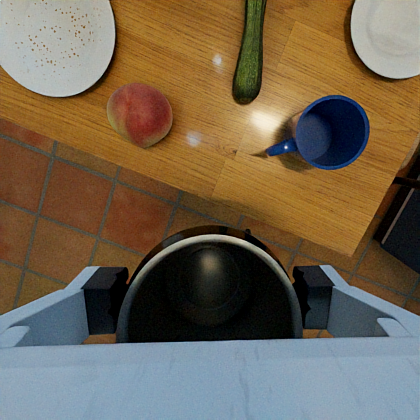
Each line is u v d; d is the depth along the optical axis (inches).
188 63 14.03
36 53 14.02
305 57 13.79
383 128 14.41
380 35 13.33
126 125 12.09
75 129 14.94
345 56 13.72
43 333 2.77
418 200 38.46
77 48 13.90
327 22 13.42
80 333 3.18
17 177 45.72
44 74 13.89
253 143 14.79
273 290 5.11
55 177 45.49
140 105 11.77
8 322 2.50
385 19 13.18
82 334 3.20
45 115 14.83
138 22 13.70
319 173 15.02
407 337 2.11
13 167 45.37
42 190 46.12
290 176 15.11
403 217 40.07
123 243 47.65
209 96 14.35
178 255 7.40
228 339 5.81
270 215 15.63
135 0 13.49
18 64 13.73
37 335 2.71
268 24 13.52
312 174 15.05
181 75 14.17
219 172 15.19
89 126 14.88
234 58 13.91
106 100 14.56
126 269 3.79
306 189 15.24
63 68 14.09
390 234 41.39
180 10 13.52
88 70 13.67
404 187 43.03
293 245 46.69
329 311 3.44
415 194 39.51
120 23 13.73
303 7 13.32
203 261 7.27
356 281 47.76
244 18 13.03
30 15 13.65
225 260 7.39
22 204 46.70
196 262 7.27
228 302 7.42
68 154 44.58
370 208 15.35
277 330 4.40
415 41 13.34
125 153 15.13
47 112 14.79
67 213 46.79
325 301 3.42
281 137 14.68
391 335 2.47
